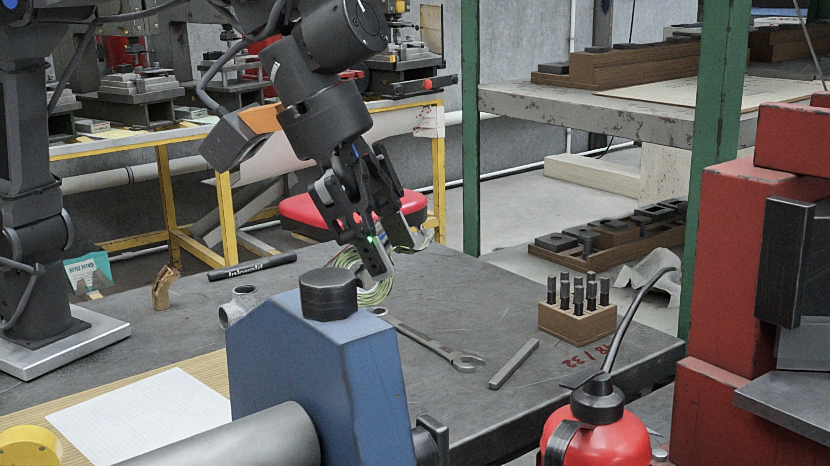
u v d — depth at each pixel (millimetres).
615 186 4668
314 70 687
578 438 614
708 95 906
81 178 3539
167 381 892
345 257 724
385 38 682
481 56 4810
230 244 3078
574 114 1076
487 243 3920
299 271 1217
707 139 919
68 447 774
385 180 752
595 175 4773
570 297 1003
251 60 3213
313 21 663
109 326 1001
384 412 318
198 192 3963
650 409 818
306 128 690
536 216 4310
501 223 4212
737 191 625
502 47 4889
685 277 983
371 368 314
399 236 778
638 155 5566
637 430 623
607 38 5369
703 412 670
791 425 578
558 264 1299
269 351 363
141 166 3690
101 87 2911
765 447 629
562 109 1092
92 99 3009
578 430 618
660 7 5653
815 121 595
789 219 584
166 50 3288
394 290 1136
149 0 2832
